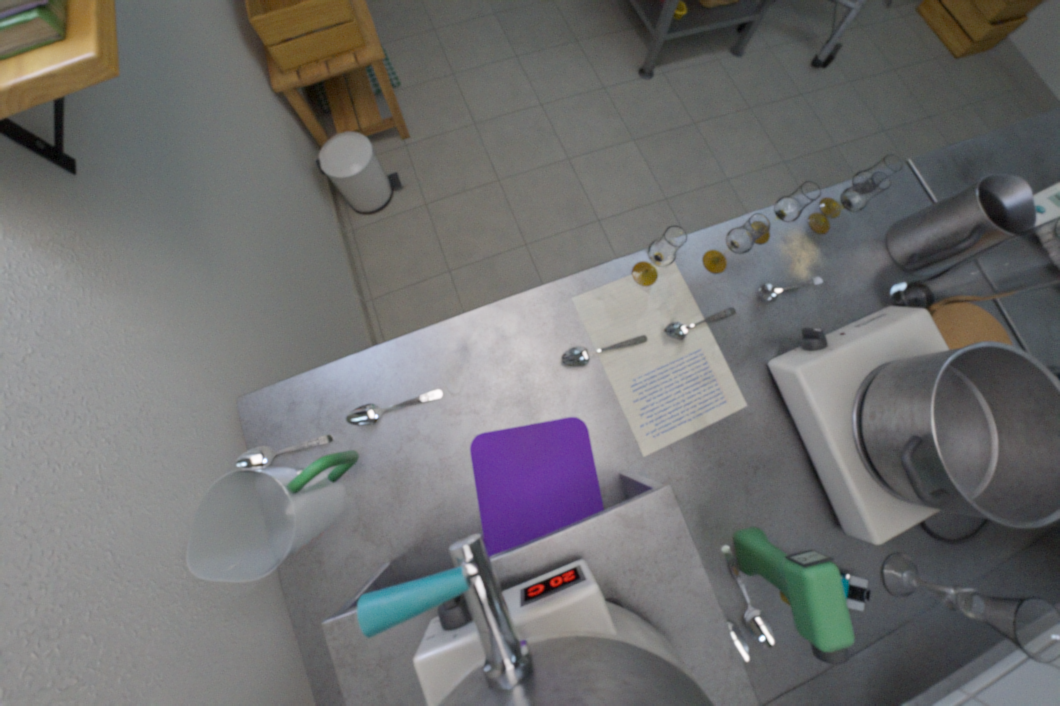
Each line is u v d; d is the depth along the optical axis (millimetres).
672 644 332
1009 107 1838
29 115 380
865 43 1898
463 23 1843
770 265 602
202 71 802
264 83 1184
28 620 252
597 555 348
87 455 336
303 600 481
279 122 1212
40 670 247
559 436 534
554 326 571
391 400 542
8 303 310
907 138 1762
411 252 1556
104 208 445
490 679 219
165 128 615
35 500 283
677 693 214
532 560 346
